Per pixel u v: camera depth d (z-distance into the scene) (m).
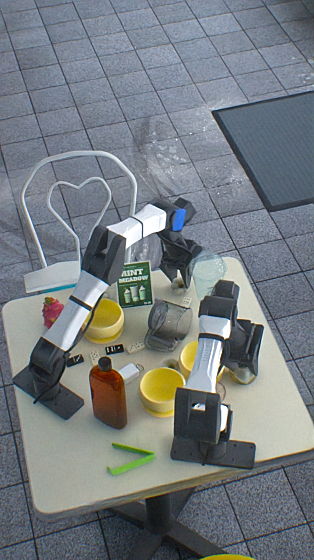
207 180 4.376
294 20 5.431
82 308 2.466
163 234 2.688
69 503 2.286
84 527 3.082
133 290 2.730
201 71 5.062
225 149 4.547
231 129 4.656
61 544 3.041
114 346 2.634
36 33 5.402
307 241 4.050
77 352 2.633
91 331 2.624
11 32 5.417
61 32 5.404
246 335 2.278
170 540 2.998
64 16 5.537
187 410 2.015
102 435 2.426
